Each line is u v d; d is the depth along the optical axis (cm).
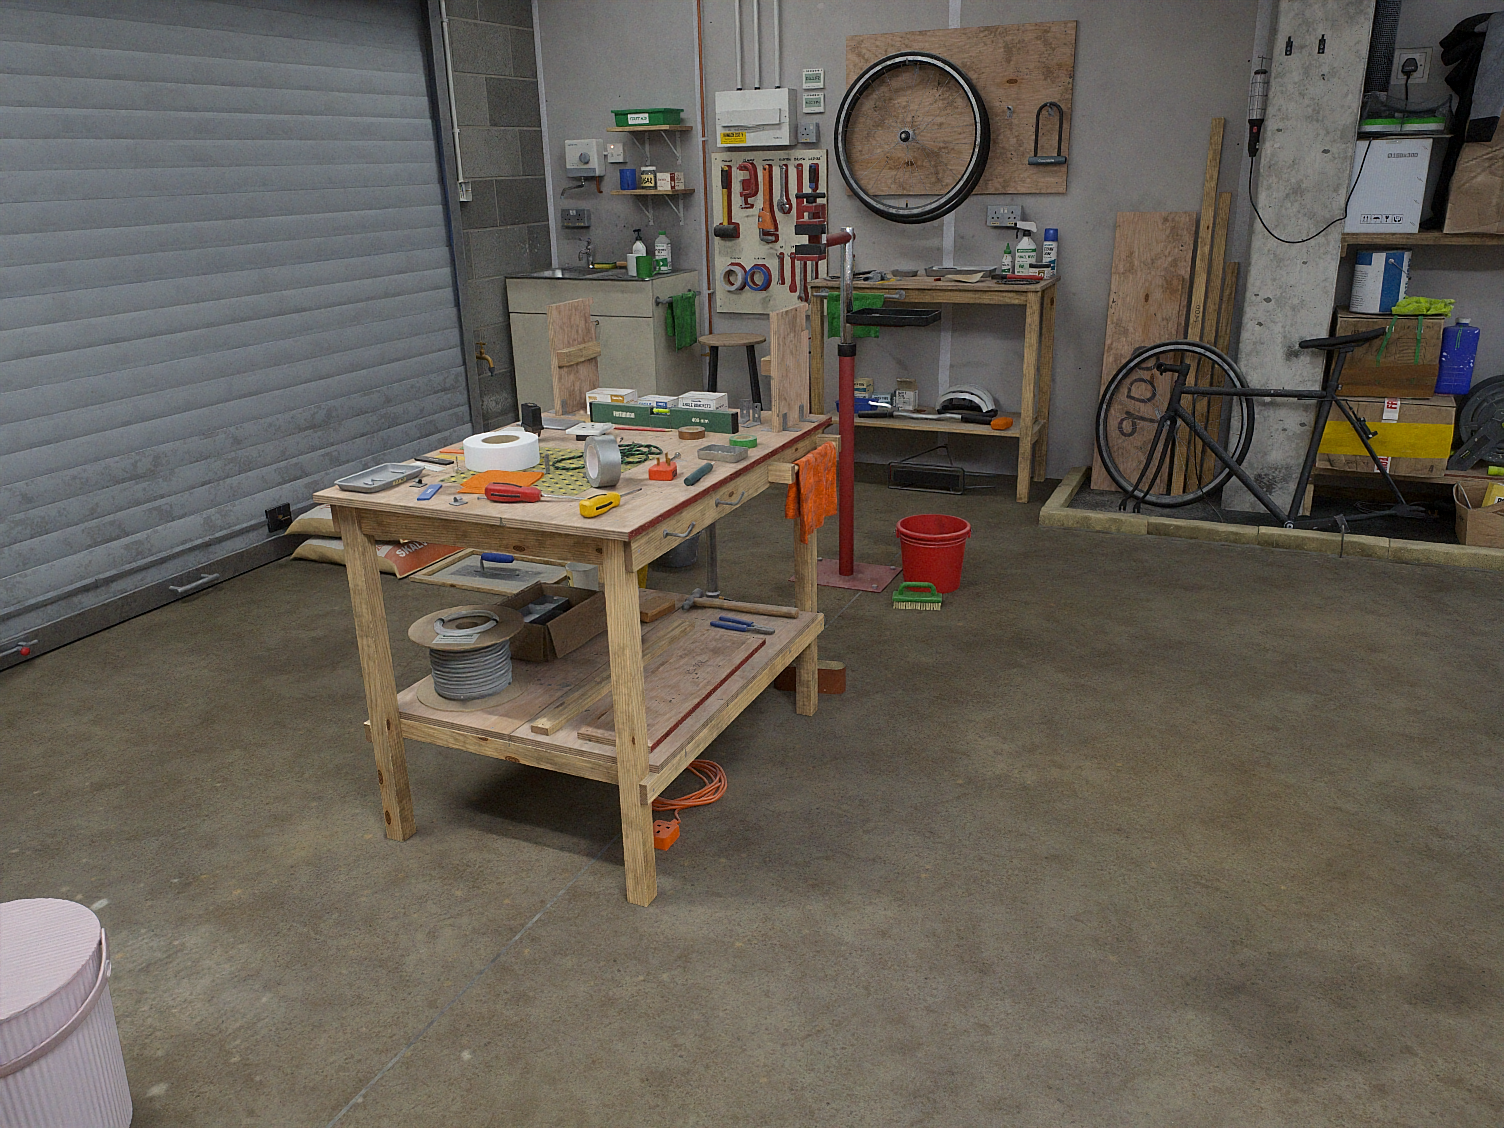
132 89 369.6
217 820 263.9
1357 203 413.0
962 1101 180.3
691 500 219.6
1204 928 218.8
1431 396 421.0
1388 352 422.2
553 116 569.3
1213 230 464.4
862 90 498.7
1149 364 477.8
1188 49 448.2
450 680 249.6
